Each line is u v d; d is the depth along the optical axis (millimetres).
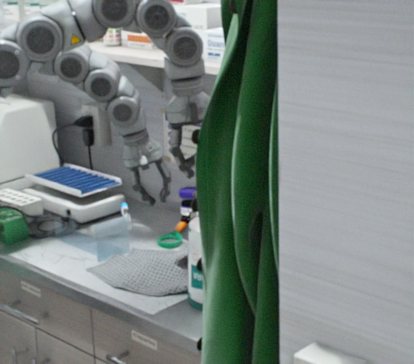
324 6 740
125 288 1809
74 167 2418
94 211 2232
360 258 780
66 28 1501
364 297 787
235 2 872
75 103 2515
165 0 1518
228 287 987
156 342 1711
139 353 1761
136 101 1909
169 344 1684
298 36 767
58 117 2590
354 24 723
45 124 2445
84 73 1855
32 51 1495
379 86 721
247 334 999
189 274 1725
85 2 1499
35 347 2046
